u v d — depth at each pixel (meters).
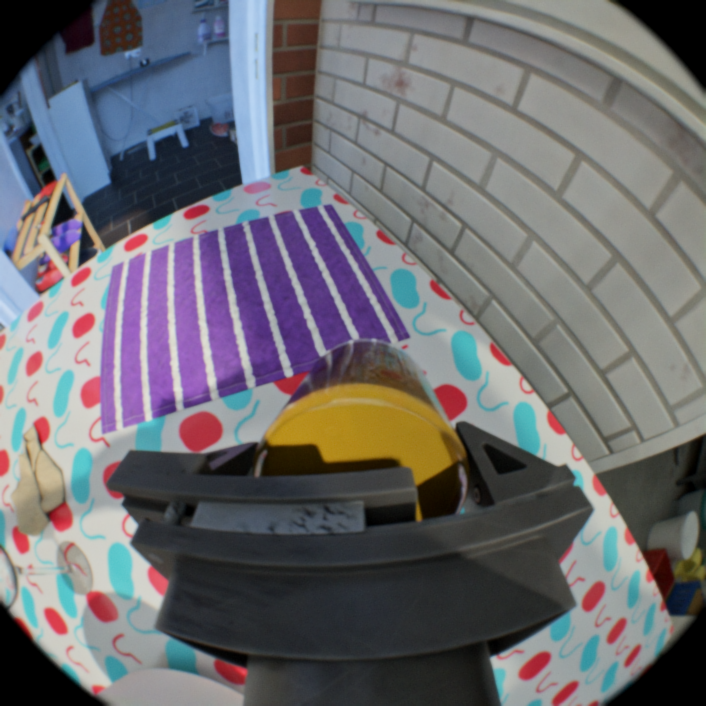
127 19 0.855
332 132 0.639
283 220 0.480
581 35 0.134
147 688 0.085
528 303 0.442
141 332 0.353
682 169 0.138
